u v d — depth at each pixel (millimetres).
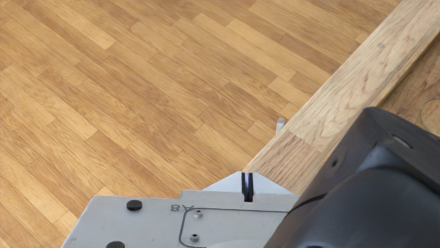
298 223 81
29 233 1509
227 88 1788
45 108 1765
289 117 1711
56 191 1584
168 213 183
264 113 1723
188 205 190
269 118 1711
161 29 1959
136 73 1840
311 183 87
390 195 51
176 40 1924
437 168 67
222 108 1741
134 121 1722
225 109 1738
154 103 1762
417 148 74
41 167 1634
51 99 1787
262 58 1860
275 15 1981
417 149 73
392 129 77
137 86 1806
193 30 1951
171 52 1891
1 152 1671
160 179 1596
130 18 1998
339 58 1848
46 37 1955
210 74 1826
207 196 207
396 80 722
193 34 1939
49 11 2035
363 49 795
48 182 1603
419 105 724
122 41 1931
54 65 1874
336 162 81
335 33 1918
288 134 712
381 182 53
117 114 1741
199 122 1711
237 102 1753
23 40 1950
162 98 1773
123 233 169
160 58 1877
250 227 175
